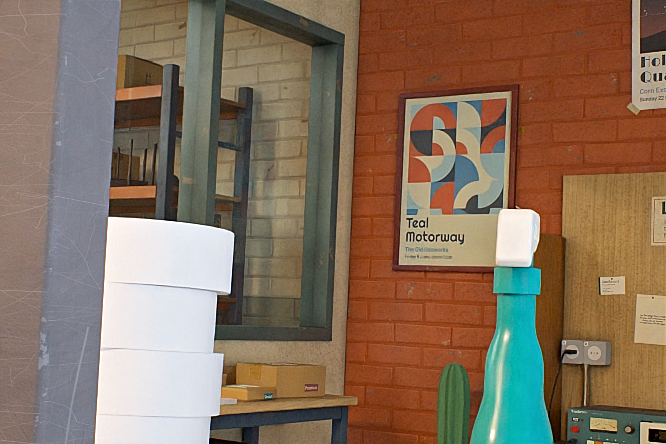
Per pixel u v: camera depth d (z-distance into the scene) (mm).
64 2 242
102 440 854
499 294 802
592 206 3578
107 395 860
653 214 3465
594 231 3567
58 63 241
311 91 4083
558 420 3553
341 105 4054
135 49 4810
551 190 3688
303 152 4259
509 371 776
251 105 4363
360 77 4146
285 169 4301
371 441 3980
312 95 4079
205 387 898
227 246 924
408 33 4047
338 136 4036
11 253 240
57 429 239
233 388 3029
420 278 3932
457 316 3834
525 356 782
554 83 3712
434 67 3978
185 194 3483
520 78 3787
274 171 4330
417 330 3915
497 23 3851
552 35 3736
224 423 2917
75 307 245
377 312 4013
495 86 3813
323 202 4009
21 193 240
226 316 4399
